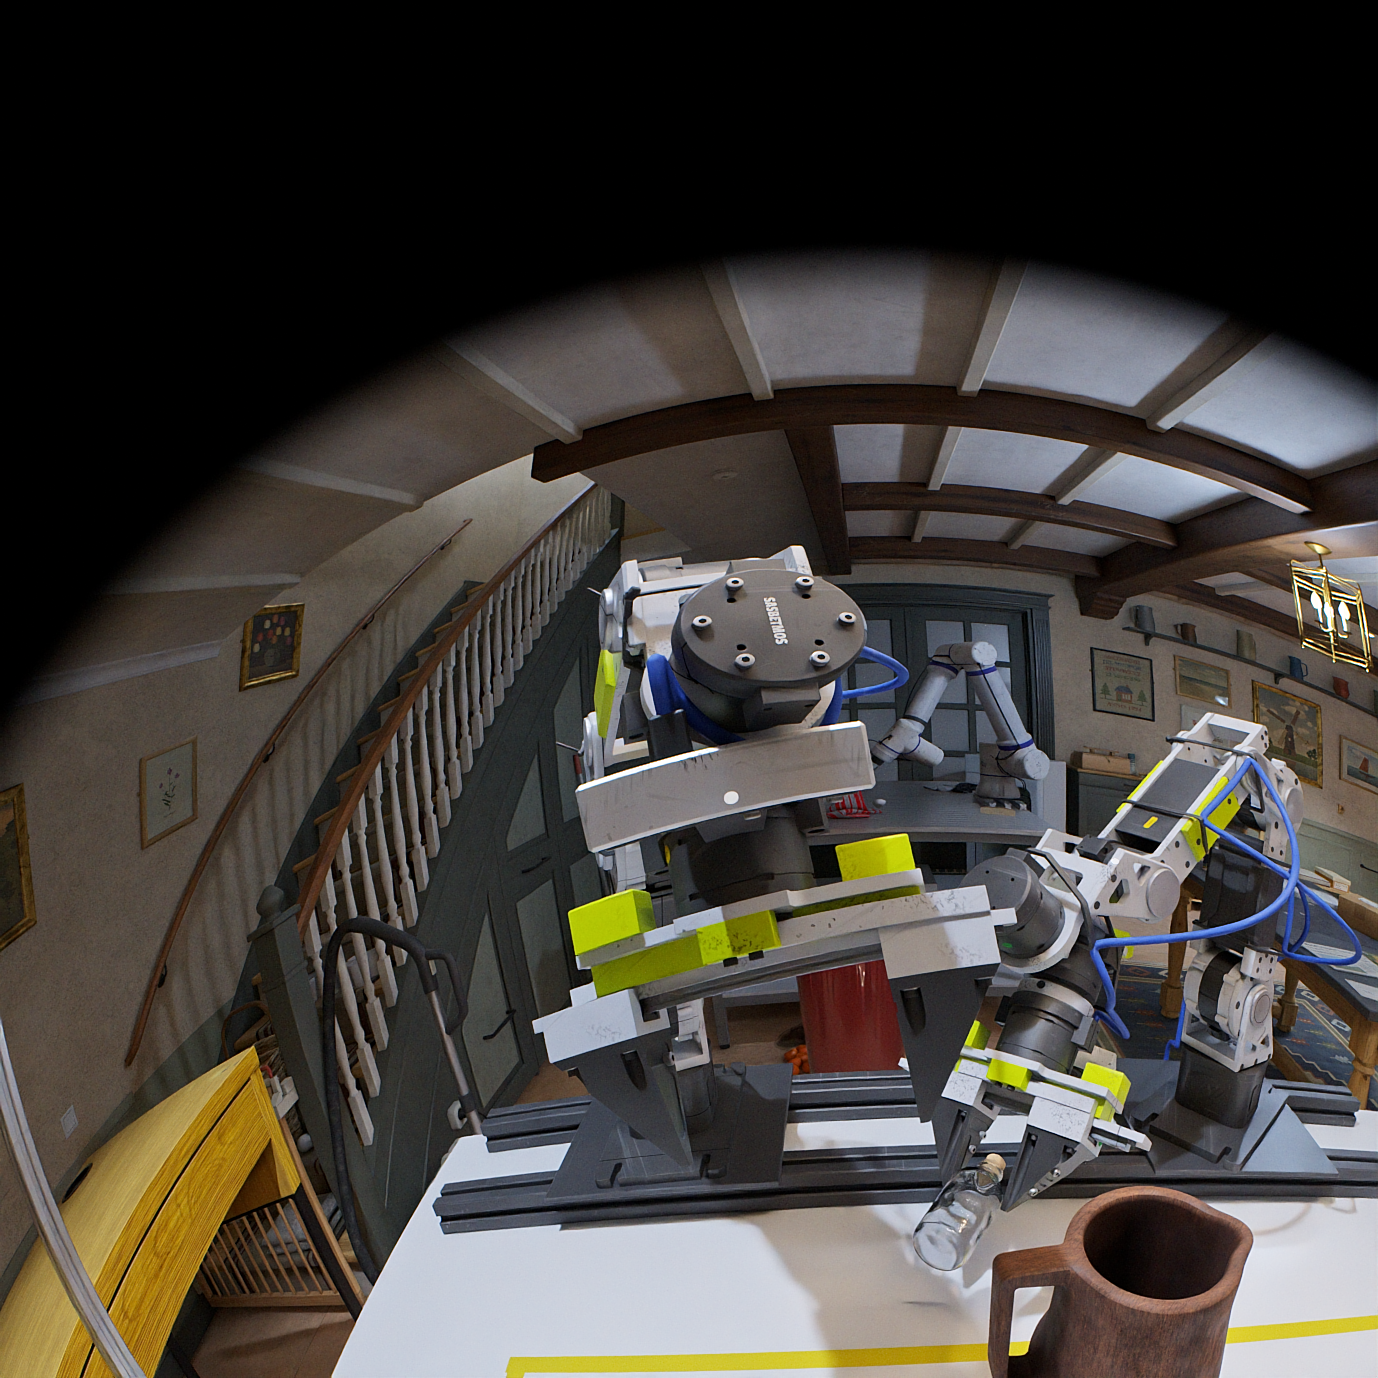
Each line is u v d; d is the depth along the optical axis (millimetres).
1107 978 480
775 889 257
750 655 157
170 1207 636
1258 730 425
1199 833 463
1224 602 2400
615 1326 631
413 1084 1941
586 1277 678
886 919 261
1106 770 3900
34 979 591
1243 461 503
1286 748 3643
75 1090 990
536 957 2748
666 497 1358
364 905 2034
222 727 1013
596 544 1955
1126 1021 2998
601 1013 284
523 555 1402
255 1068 879
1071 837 494
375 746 1275
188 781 996
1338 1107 815
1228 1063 680
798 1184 713
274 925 1100
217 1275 1784
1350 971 1567
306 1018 1342
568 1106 840
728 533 2103
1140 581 2208
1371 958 1727
